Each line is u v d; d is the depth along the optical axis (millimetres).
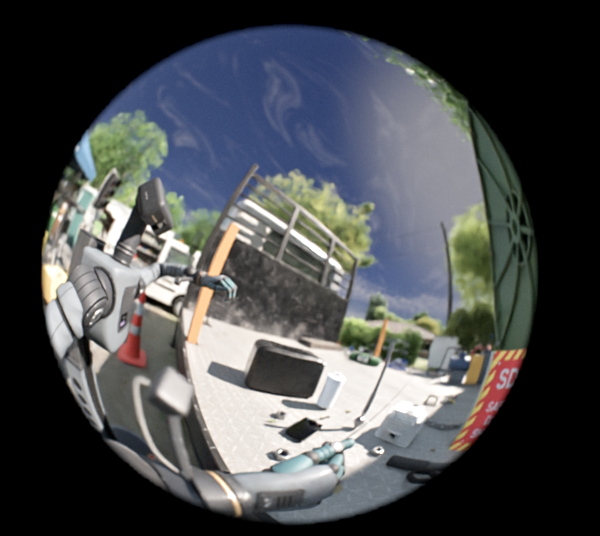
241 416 290
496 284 703
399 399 538
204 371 449
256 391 462
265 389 467
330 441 246
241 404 348
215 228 1452
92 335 129
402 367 1460
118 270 198
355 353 1625
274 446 205
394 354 6326
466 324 3053
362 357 1523
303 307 2144
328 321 2459
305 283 2159
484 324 2163
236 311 1606
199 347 639
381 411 423
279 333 1921
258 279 1758
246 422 271
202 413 236
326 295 2413
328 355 1612
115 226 2411
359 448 205
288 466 67
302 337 2024
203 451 134
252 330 1710
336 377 464
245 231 1839
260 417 313
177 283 477
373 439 238
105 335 157
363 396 594
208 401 296
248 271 1688
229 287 508
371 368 1315
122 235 241
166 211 295
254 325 1726
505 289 470
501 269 555
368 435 263
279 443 220
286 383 490
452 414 212
